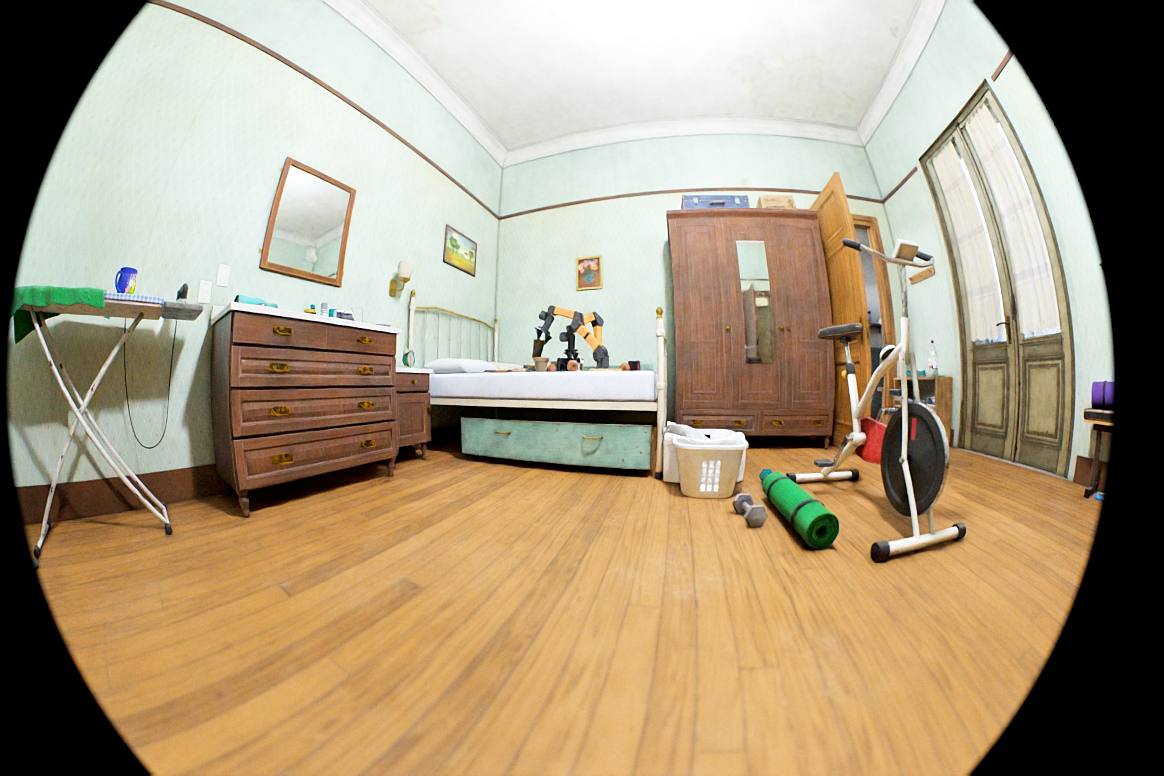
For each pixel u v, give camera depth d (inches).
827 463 48.29
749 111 99.04
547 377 82.12
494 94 103.32
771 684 14.68
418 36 66.60
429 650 20.69
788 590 25.62
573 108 113.97
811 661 15.32
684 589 29.84
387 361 68.04
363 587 27.73
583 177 136.17
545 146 139.09
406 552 37.04
